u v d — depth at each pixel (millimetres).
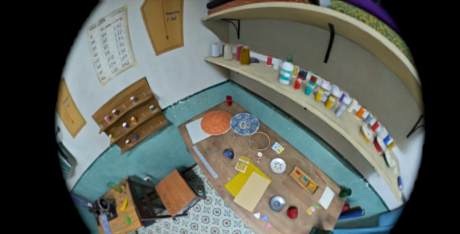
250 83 833
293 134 736
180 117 870
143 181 845
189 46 569
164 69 548
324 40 287
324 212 402
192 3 354
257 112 951
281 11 222
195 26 494
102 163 355
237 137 835
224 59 607
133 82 425
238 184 590
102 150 350
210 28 569
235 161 699
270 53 553
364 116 277
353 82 274
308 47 368
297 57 445
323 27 232
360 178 341
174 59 557
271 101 759
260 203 509
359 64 211
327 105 286
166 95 667
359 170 348
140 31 275
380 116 193
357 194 359
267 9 231
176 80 661
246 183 593
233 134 854
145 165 794
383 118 179
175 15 354
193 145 768
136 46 316
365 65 187
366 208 249
